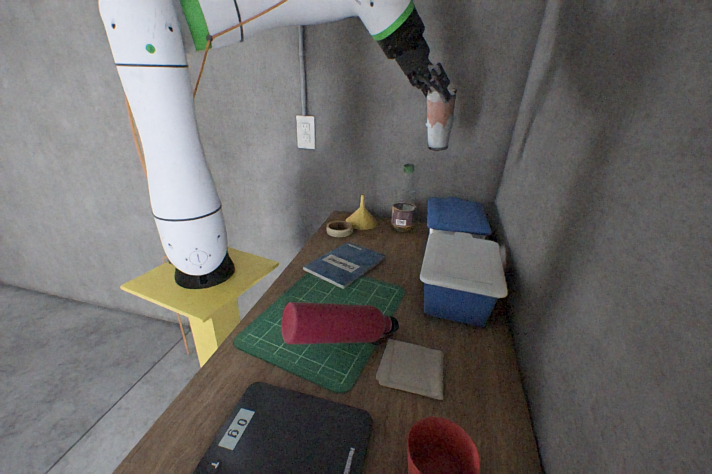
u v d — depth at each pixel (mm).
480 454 501
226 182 1428
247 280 920
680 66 326
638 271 343
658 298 309
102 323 1958
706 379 245
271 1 697
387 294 836
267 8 699
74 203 1742
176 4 587
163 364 1703
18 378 1616
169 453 493
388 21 687
